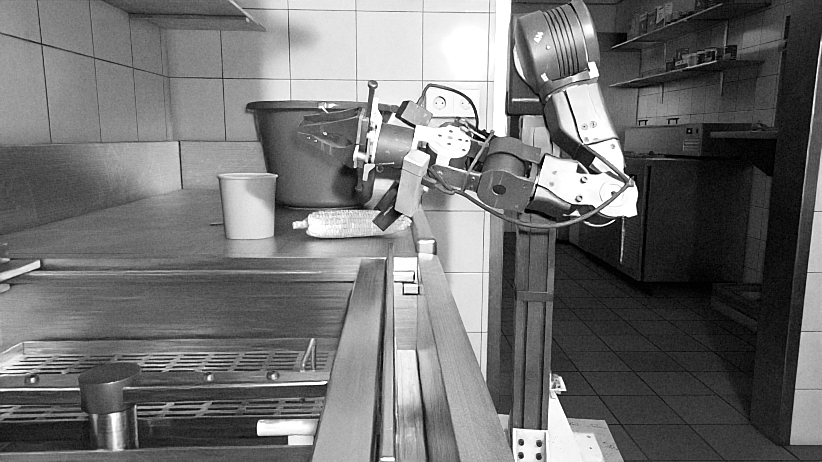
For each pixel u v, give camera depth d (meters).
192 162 1.849
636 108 5.696
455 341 0.506
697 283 4.347
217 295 0.852
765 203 3.761
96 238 0.988
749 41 3.939
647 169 3.859
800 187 1.960
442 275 0.743
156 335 0.858
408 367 0.807
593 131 0.764
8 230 1.031
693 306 3.760
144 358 0.826
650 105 5.410
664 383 2.588
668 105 5.062
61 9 1.237
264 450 0.536
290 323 0.863
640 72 5.631
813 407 2.071
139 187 1.551
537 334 1.008
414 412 0.677
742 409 2.354
